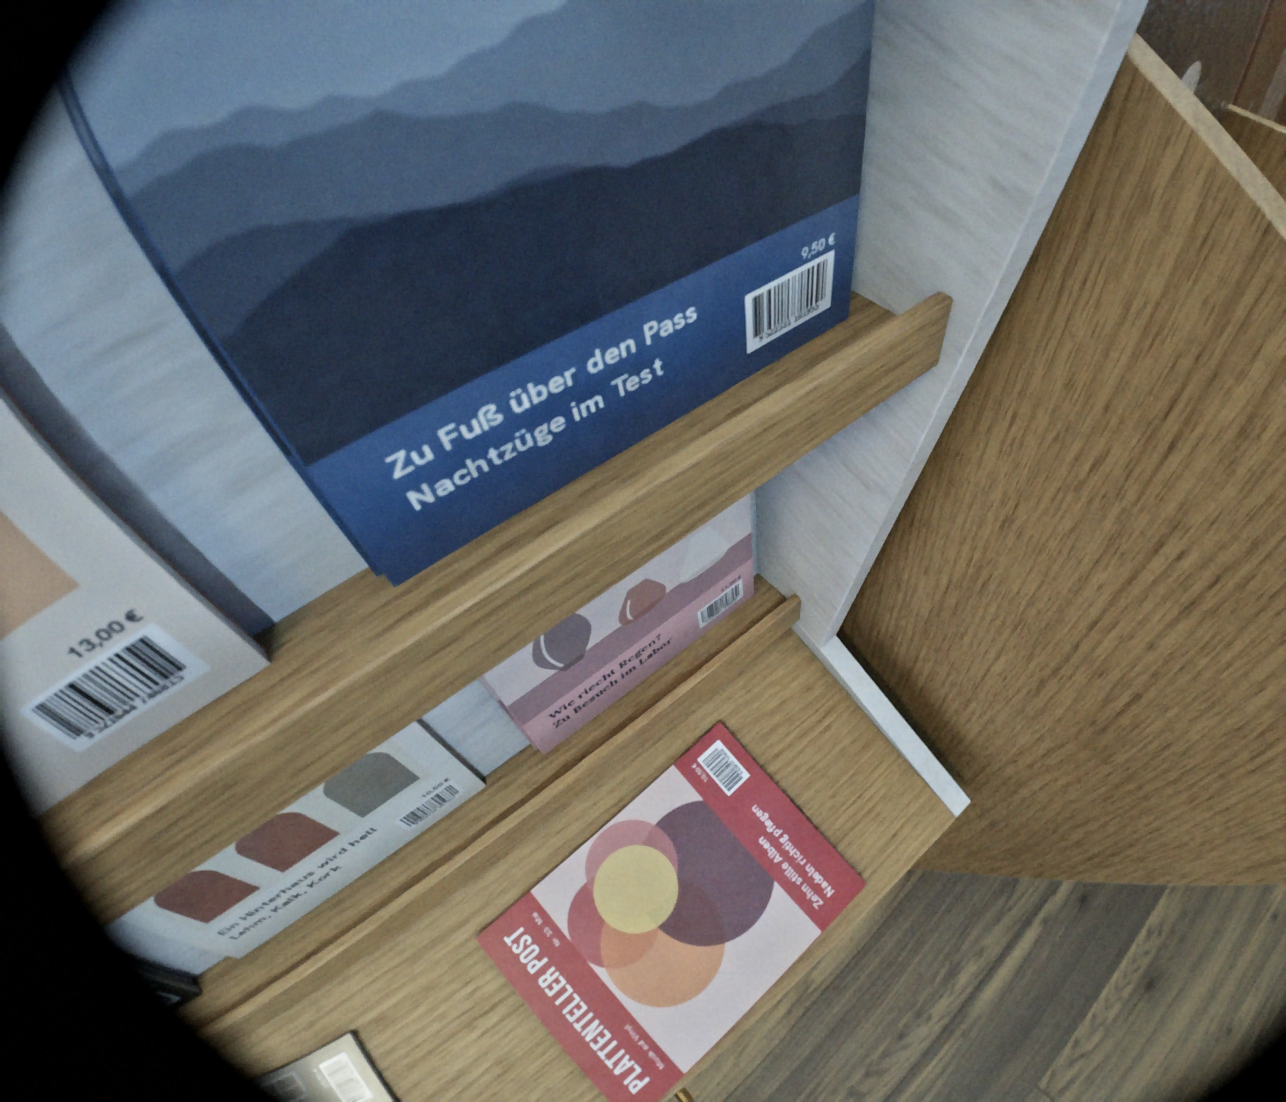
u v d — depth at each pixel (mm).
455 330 179
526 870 489
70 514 135
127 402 145
